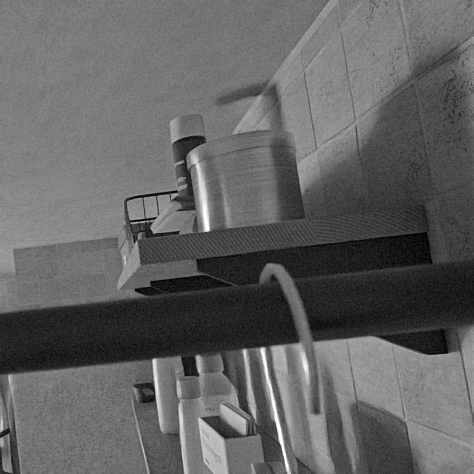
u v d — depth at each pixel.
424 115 0.442
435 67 0.420
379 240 0.455
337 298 0.122
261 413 1.073
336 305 0.121
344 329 0.122
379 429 0.584
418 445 0.510
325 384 0.721
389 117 0.491
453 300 0.119
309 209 0.703
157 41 0.614
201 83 0.753
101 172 1.206
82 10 0.531
